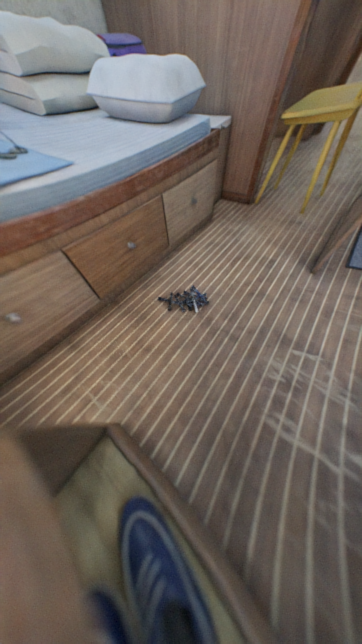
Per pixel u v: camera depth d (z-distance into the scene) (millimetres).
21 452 260
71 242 685
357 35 1964
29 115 1048
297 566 470
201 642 339
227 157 1497
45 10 1332
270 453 569
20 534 194
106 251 804
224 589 390
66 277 715
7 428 280
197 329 859
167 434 611
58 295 725
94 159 697
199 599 379
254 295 968
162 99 865
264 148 1340
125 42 1307
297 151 2224
